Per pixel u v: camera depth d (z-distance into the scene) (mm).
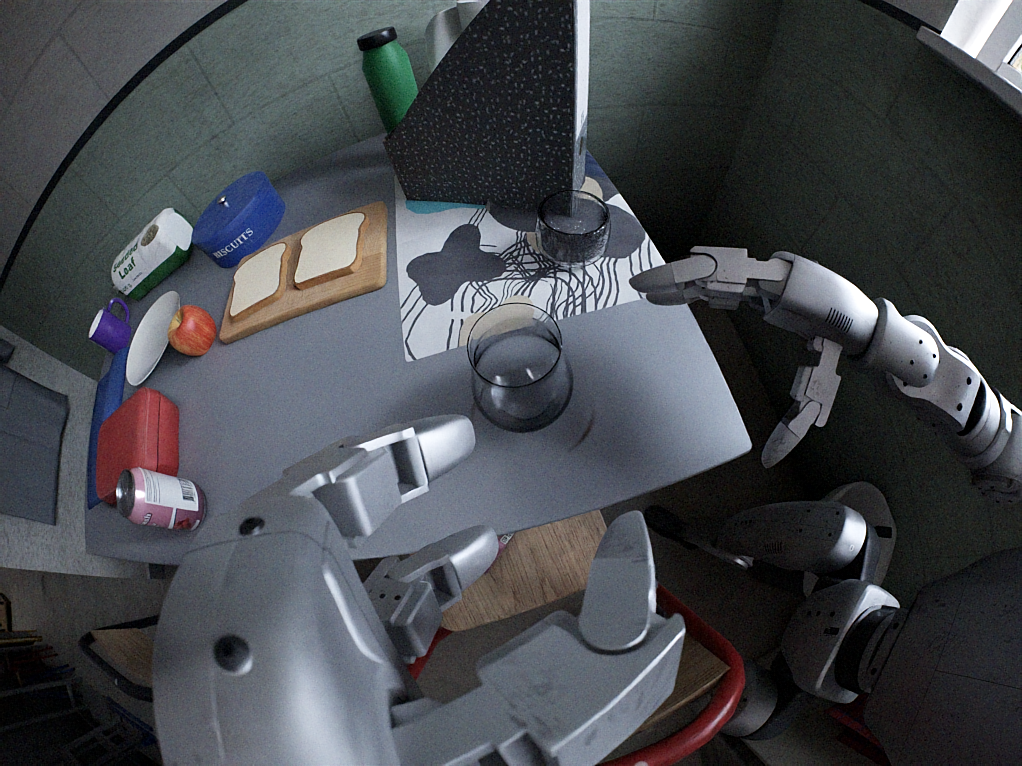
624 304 350
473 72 253
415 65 475
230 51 292
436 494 293
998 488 71
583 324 345
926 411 119
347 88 473
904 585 392
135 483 204
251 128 457
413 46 437
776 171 676
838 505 288
